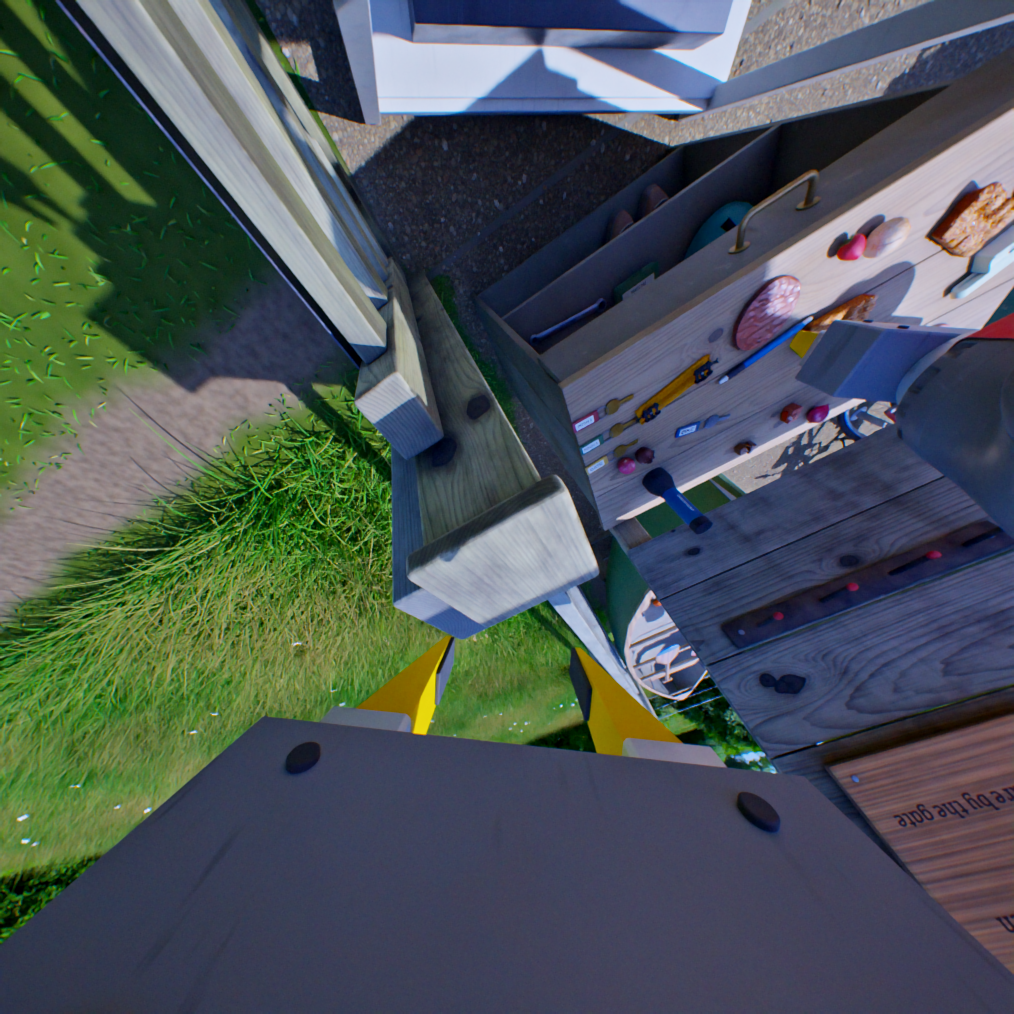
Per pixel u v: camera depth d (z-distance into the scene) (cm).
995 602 40.2
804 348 30.1
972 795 32.5
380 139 78.7
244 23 40.1
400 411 23.3
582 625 72.7
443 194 88.3
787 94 90.6
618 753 8.9
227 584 147.8
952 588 42.6
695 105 78.6
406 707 9.5
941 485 49.0
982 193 37.2
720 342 45.0
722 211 70.7
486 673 349.9
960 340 19.5
